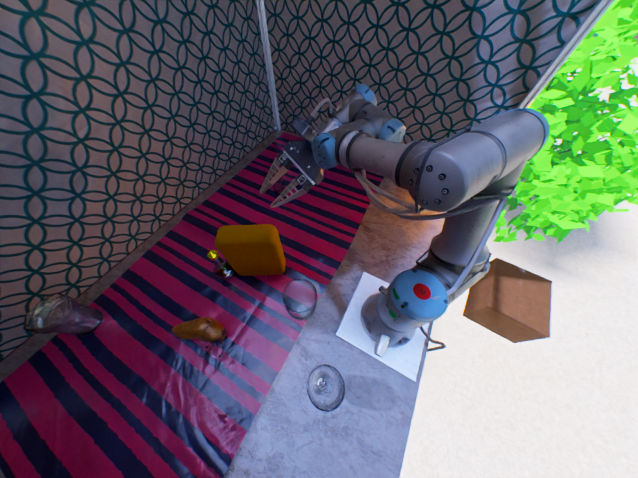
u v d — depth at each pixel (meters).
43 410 0.443
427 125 0.715
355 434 0.412
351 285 0.581
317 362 0.481
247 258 0.505
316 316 0.537
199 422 0.427
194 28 0.564
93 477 0.388
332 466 0.389
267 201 0.766
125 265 0.632
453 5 0.506
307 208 0.743
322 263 0.620
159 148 0.606
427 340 0.501
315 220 0.712
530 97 0.543
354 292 0.562
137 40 0.477
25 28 0.354
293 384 0.459
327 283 0.583
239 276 0.603
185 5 0.528
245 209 0.747
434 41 0.564
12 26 0.344
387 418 0.424
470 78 0.582
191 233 0.692
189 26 0.552
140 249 0.663
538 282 1.232
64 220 0.491
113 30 0.439
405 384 0.454
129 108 0.512
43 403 0.450
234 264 0.530
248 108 0.833
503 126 0.238
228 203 0.765
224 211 0.744
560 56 0.474
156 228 0.697
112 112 0.488
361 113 0.423
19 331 0.503
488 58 0.540
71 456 0.404
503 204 0.274
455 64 0.576
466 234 0.334
